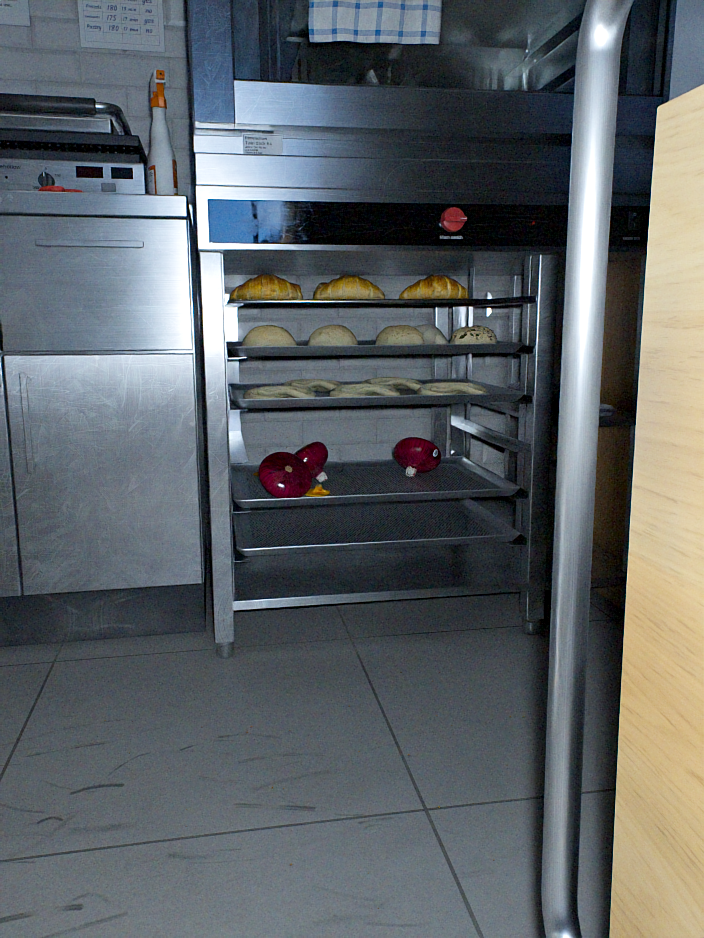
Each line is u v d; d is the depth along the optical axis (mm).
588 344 491
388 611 1831
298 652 1609
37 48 2046
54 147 1756
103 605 1670
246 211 1397
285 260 1669
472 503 1966
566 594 522
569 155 1482
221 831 1053
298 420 2329
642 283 1620
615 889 482
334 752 1239
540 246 1503
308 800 1118
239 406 1526
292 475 1602
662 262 405
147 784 1160
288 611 1835
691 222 381
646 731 438
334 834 1045
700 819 393
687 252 384
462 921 897
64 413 1517
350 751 1242
